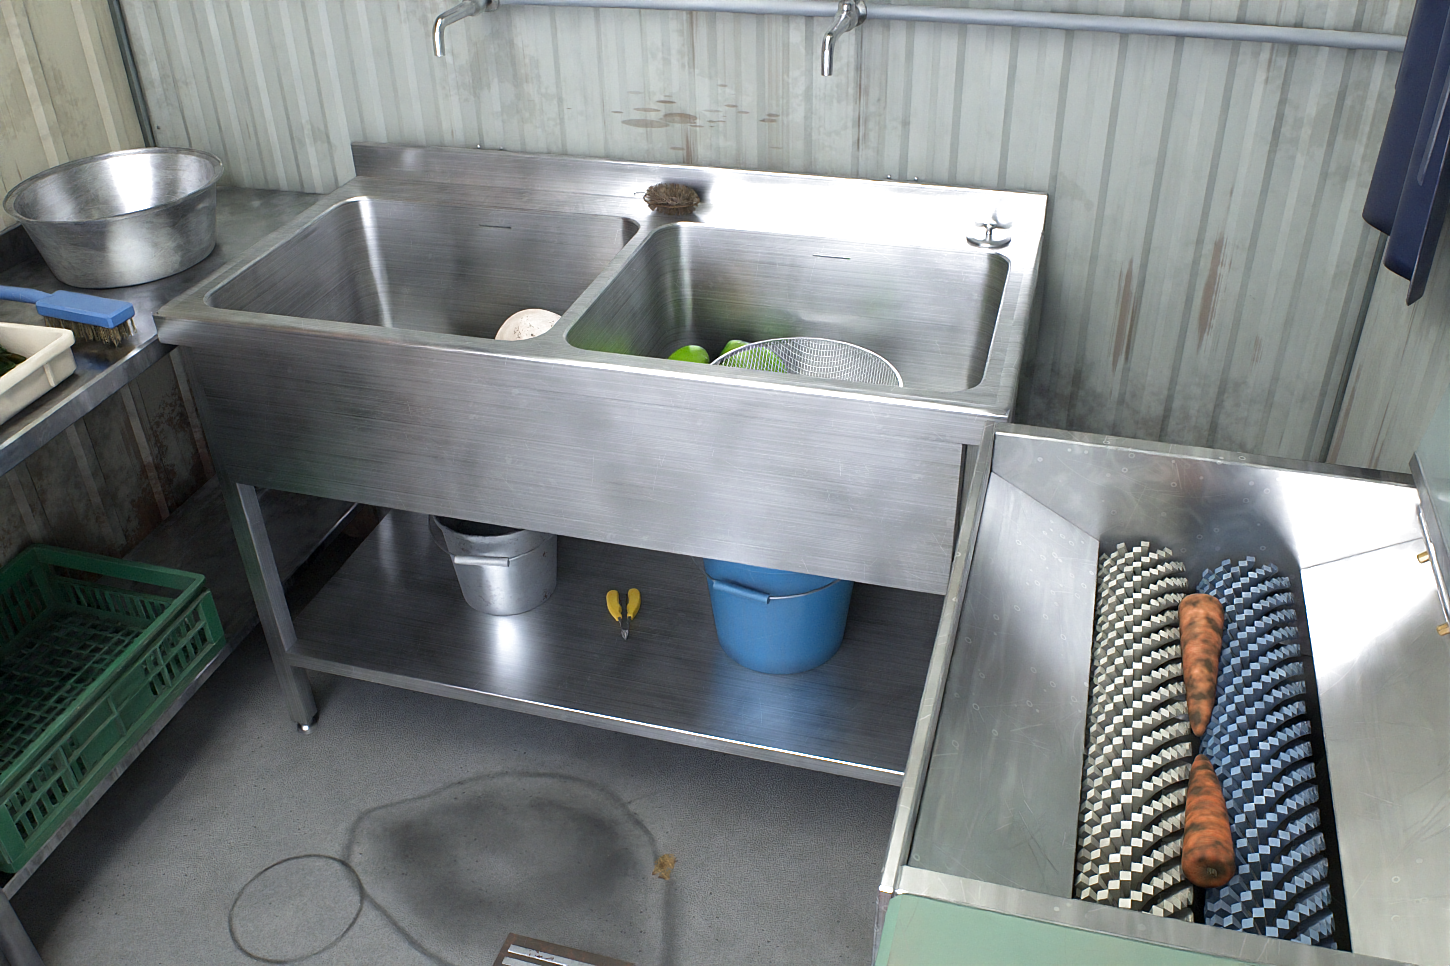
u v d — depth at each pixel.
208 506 2.447
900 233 1.896
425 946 1.832
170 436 2.480
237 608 2.176
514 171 2.086
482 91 2.047
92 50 2.118
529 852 1.978
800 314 1.977
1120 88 1.765
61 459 2.202
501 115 2.067
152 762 2.156
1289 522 1.257
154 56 2.193
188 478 2.552
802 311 1.974
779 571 1.857
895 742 1.886
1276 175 1.767
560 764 2.136
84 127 2.141
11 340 1.687
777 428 1.545
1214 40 1.689
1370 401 1.726
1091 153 1.823
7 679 2.007
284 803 2.073
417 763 2.145
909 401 1.468
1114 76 1.754
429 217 2.080
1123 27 1.682
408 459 1.749
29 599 2.094
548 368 1.587
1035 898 0.810
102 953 1.825
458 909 1.887
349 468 1.792
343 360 1.676
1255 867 0.966
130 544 2.409
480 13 1.893
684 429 1.586
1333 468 1.226
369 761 2.151
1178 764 1.101
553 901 1.897
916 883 0.824
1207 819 0.988
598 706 1.968
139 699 1.900
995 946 0.769
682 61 1.929
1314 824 1.005
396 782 2.109
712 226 1.944
